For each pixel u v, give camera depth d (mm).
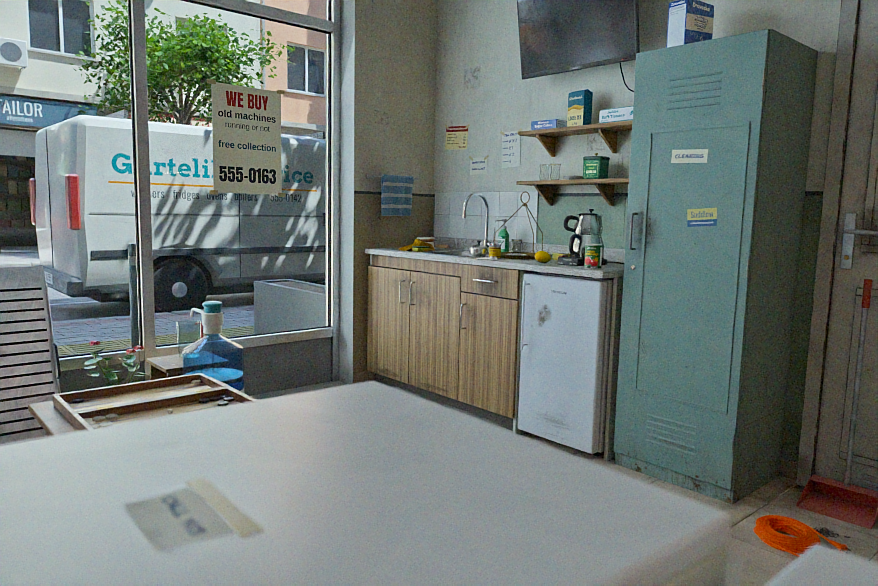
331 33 4037
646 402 2818
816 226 2711
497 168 4024
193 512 589
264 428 820
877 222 2521
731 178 2482
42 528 555
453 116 4284
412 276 3826
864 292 2508
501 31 3926
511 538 556
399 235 4326
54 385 3063
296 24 3881
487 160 4082
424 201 4437
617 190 3404
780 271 2648
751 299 2495
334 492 639
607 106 3415
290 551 527
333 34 4023
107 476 665
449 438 799
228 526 565
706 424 2622
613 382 2980
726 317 2532
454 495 638
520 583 489
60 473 669
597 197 3498
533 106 3782
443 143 4373
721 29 2949
